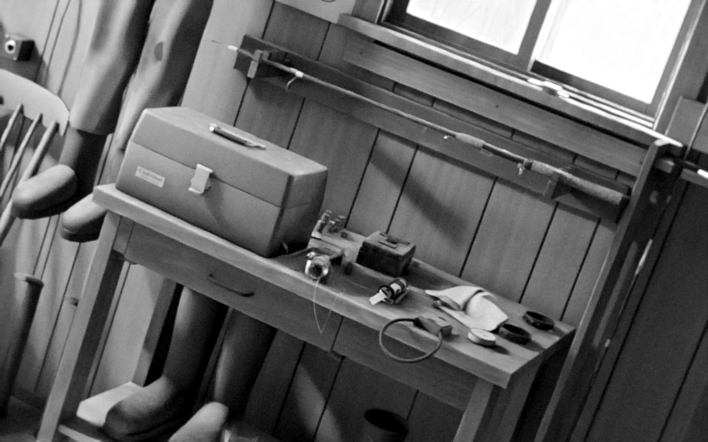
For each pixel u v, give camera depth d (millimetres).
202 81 3968
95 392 4187
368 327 3345
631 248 3621
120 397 3916
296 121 3887
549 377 3728
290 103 3888
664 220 3586
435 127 3567
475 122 3721
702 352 3589
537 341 3479
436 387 3305
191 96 3984
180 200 3475
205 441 3650
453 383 3290
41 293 4213
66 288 4183
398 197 3813
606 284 3515
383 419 3730
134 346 4128
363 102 3792
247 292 3437
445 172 3763
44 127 4150
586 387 3698
